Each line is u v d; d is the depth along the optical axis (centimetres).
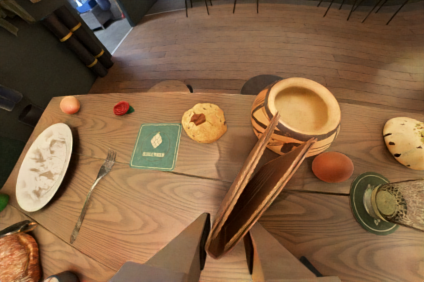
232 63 132.5
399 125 16.0
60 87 119.6
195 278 5.2
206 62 138.4
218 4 194.1
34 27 86.8
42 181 23.2
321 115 17.4
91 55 134.9
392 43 119.2
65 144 25.7
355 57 116.7
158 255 5.0
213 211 18.0
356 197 15.6
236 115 23.2
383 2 147.3
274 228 16.1
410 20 130.8
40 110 93.7
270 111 14.3
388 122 17.8
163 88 69.9
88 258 17.3
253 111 16.9
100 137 25.8
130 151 23.4
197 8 197.6
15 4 74.3
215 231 6.5
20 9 74.5
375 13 145.6
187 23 179.8
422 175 14.8
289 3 172.9
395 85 98.3
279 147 14.8
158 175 21.0
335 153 14.2
